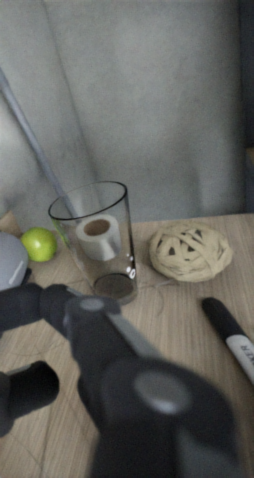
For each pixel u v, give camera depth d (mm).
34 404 91
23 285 97
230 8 655
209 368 201
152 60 796
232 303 239
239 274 262
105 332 55
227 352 206
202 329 230
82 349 56
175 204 1009
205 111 798
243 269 265
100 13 798
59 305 79
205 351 213
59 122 868
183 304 259
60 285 92
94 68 891
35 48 777
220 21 676
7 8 671
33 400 91
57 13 857
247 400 176
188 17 703
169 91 817
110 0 768
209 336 222
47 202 749
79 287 349
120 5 763
